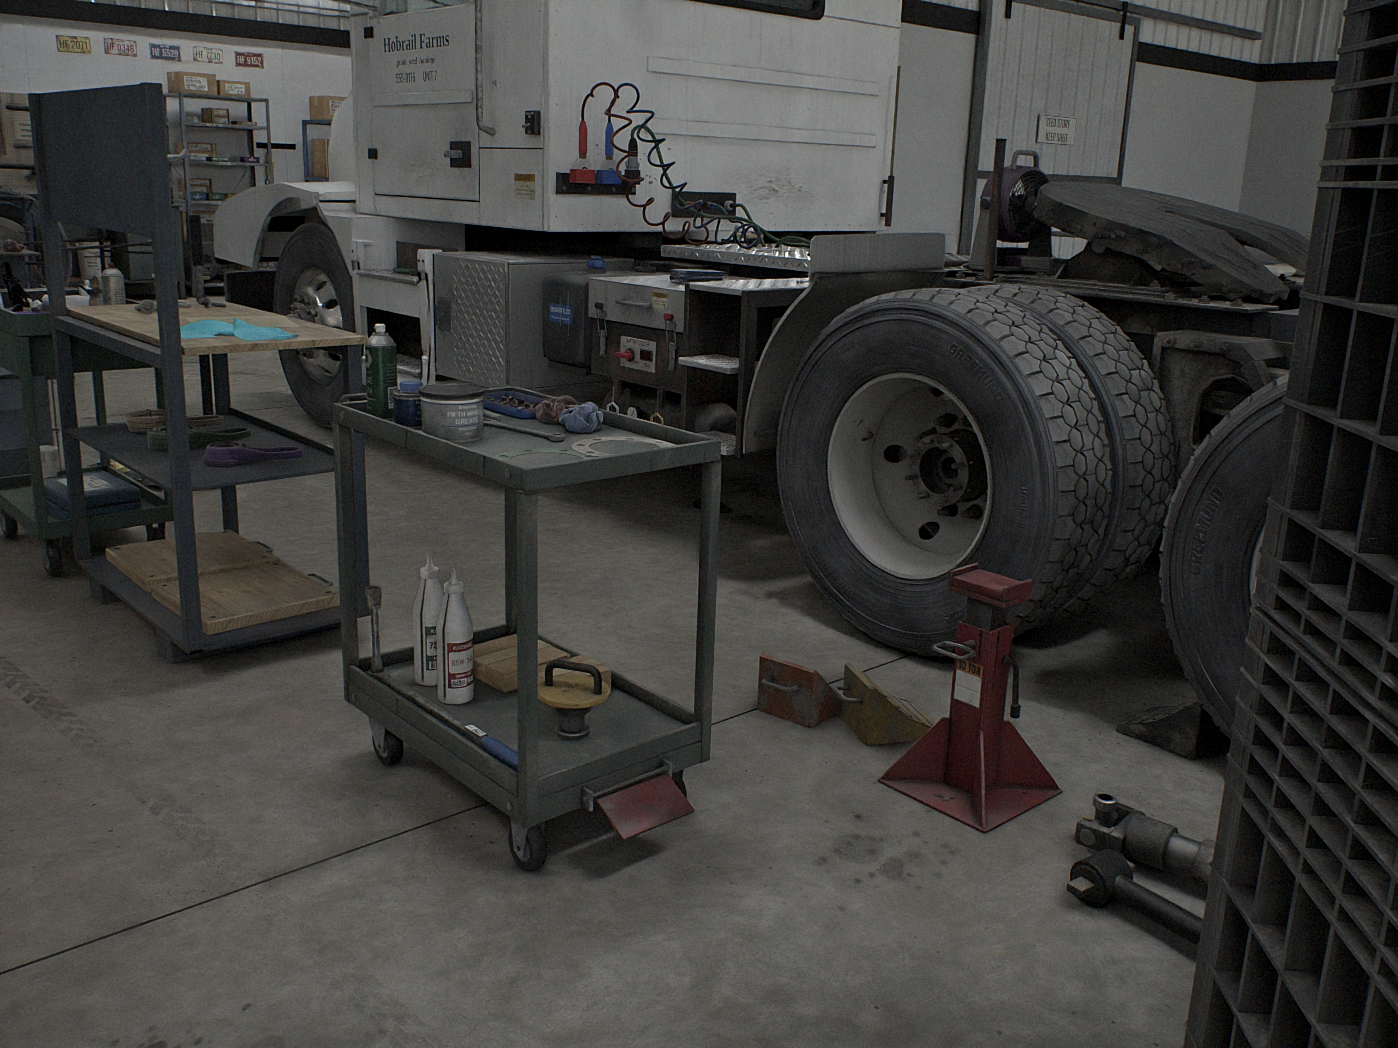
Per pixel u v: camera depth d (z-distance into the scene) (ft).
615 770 8.044
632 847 8.317
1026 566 10.608
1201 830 8.801
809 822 8.722
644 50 16.522
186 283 40.995
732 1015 6.682
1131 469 11.022
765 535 15.728
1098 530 10.756
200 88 39.727
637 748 8.134
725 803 8.947
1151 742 10.137
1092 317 11.544
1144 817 8.233
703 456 7.964
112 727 9.802
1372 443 4.187
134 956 7.000
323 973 6.911
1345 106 4.221
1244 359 10.869
